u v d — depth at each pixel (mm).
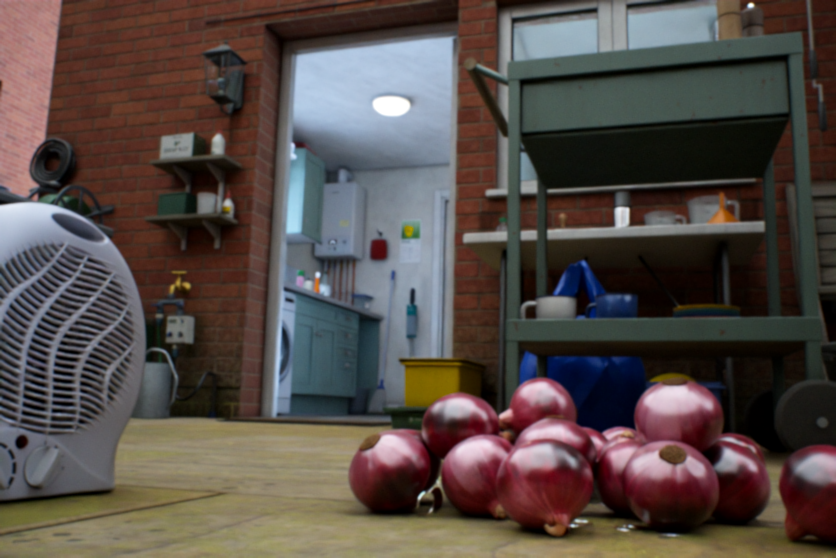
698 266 3223
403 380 6958
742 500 583
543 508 518
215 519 560
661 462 547
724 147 1639
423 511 635
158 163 3889
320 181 6560
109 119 4267
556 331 1511
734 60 1504
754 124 1503
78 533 483
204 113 4085
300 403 5648
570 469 522
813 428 1318
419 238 7142
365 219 7337
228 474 909
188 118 4111
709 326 1430
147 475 867
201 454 1235
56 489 637
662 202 3312
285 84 4218
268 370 3956
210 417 3723
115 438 700
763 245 3163
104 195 4188
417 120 6110
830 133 3158
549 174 1864
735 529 567
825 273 2884
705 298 3193
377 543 482
